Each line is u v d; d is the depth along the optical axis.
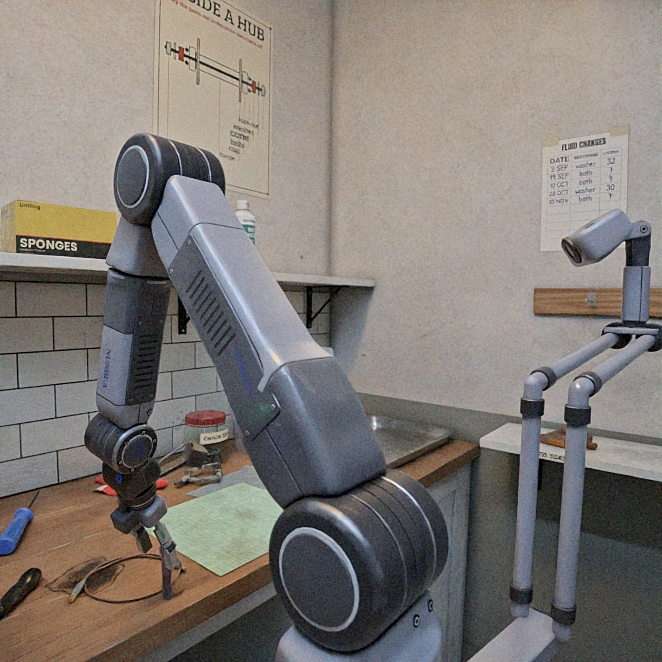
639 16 1.130
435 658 0.302
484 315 1.424
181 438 1.316
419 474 1.179
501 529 1.413
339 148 1.739
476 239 1.429
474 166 1.422
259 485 1.089
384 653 0.282
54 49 1.013
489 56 1.376
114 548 0.795
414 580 0.292
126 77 1.146
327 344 1.789
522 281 1.349
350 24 1.684
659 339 0.600
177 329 1.290
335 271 1.775
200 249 0.376
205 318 0.373
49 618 0.607
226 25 1.364
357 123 1.684
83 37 1.059
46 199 1.024
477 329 1.439
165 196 0.401
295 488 0.315
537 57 1.291
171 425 1.290
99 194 1.114
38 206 0.860
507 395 1.389
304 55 1.625
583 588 1.270
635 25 1.137
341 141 1.732
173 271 0.397
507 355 1.385
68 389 1.074
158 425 1.259
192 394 1.337
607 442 1.182
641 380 1.171
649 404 1.162
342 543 0.278
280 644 0.313
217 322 0.364
